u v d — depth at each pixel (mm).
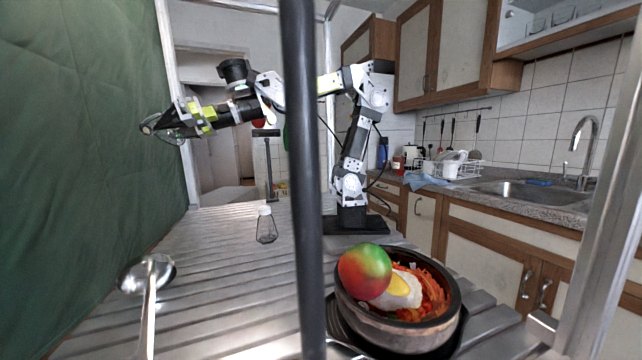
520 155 1255
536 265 779
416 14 1502
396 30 1699
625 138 190
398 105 1771
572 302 234
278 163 2187
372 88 502
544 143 1146
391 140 1910
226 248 530
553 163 1119
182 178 815
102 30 437
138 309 339
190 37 1710
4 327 231
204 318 321
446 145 1724
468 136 1543
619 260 199
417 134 2007
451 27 1267
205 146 3596
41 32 303
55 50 325
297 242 113
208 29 1745
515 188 1164
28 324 252
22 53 272
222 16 1763
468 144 1549
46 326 271
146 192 547
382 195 1678
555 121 1095
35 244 266
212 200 1476
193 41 1718
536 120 1168
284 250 513
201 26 1723
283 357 259
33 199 268
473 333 281
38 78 290
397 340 222
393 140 1918
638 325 574
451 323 229
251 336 287
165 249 535
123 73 494
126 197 471
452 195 1064
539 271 772
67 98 339
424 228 1299
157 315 330
